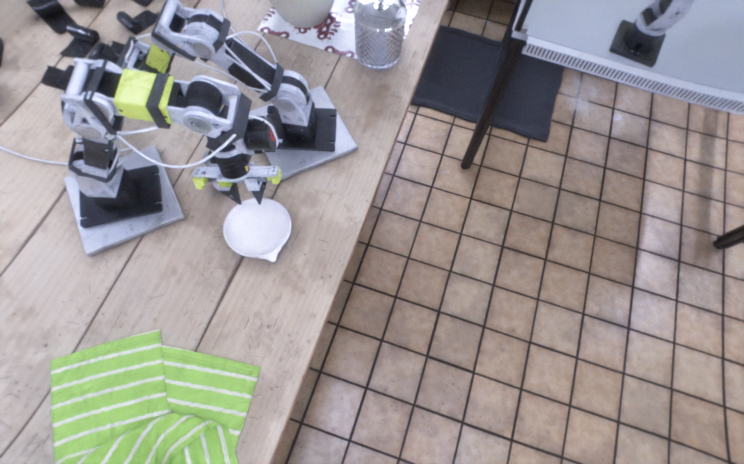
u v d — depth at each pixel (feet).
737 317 6.138
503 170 6.914
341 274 3.157
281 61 3.906
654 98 7.630
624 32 4.437
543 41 4.418
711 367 5.848
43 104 3.606
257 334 2.963
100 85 2.130
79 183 2.831
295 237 3.254
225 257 3.167
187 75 3.795
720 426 5.568
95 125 2.251
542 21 4.514
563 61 4.455
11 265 3.070
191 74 3.801
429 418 5.435
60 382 2.779
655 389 5.700
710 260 6.463
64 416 2.705
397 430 5.365
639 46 4.370
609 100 7.565
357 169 3.513
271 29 4.042
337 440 5.292
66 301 2.990
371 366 5.643
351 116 3.713
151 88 2.166
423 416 5.441
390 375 5.611
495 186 6.794
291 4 3.725
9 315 2.938
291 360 2.906
